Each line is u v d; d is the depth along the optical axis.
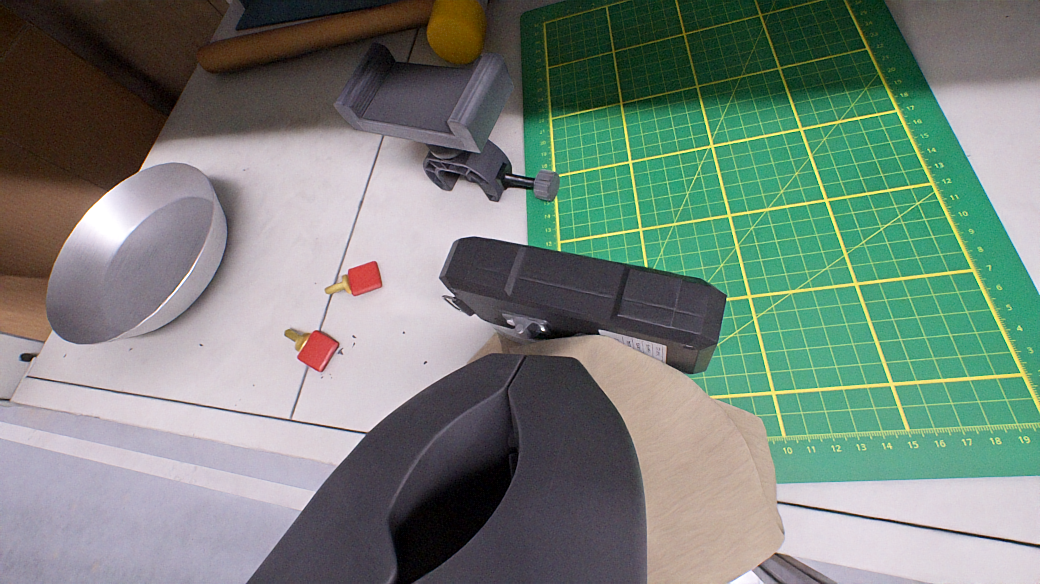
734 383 0.225
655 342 0.190
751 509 0.189
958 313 0.211
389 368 0.282
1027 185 0.227
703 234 0.259
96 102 0.804
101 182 0.812
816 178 0.254
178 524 1.270
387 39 0.415
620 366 0.199
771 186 0.259
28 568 1.345
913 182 0.239
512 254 0.209
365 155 0.363
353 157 0.366
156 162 0.436
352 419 0.276
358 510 0.082
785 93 0.280
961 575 0.179
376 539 0.077
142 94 0.966
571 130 0.313
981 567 0.178
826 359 0.218
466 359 0.271
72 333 0.321
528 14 0.372
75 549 1.328
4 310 0.702
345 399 0.282
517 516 0.078
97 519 1.348
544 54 0.349
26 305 0.724
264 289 0.336
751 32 0.305
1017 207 0.224
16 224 0.713
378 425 0.104
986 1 0.272
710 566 0.193
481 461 0.116
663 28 0.327
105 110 0.816
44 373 0.363
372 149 0.363
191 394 0.316
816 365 0.218
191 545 1.235
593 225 0.280
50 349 0.373
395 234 0.323
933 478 0.190
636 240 0.268
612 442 0.093
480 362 0.136
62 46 0.761
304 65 0.434
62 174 0.763
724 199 0.264
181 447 1.368
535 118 0.326
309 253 0.338
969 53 0.262
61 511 1.394
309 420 0.283
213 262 0.329
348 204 0.347
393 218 0.329
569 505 0.079
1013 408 0.192
